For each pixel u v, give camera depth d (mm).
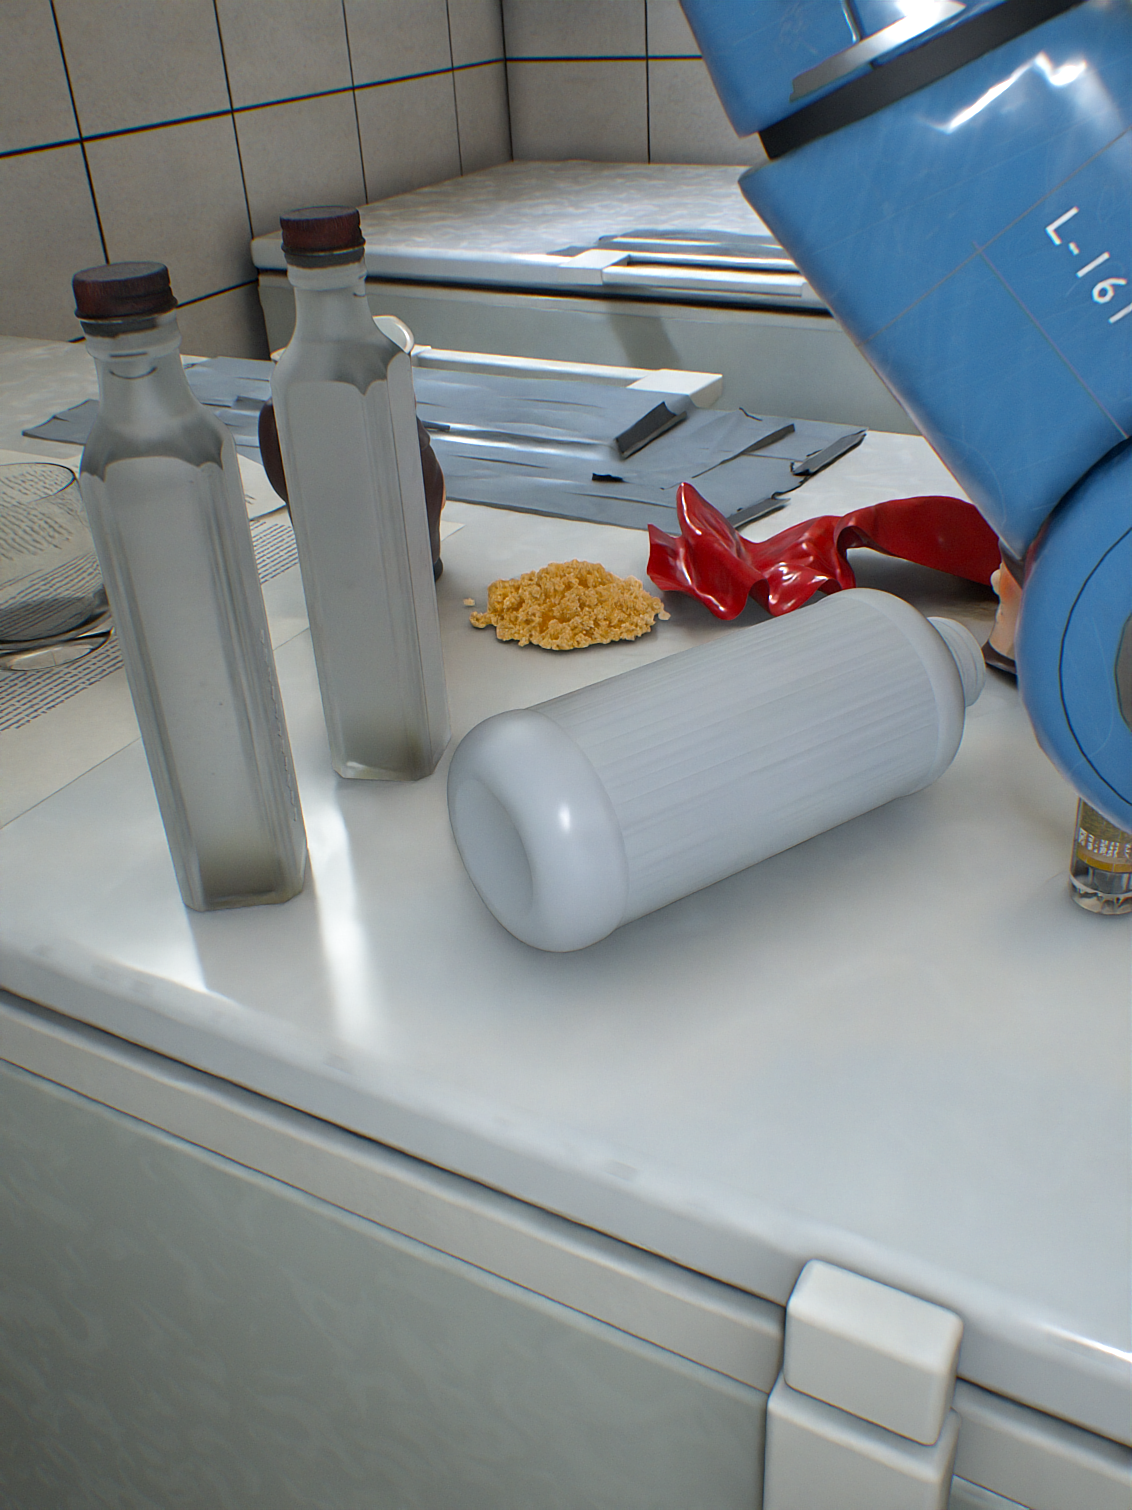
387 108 1948
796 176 279
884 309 287
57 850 561
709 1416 440
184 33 1600
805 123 282
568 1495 510
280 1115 488
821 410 1467
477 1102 430
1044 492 296
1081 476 300
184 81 1615
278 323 1763
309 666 693
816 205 281
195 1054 487
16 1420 777
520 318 1589
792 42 268
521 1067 441
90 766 618
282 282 1730
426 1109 436
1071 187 264
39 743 638
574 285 1532
